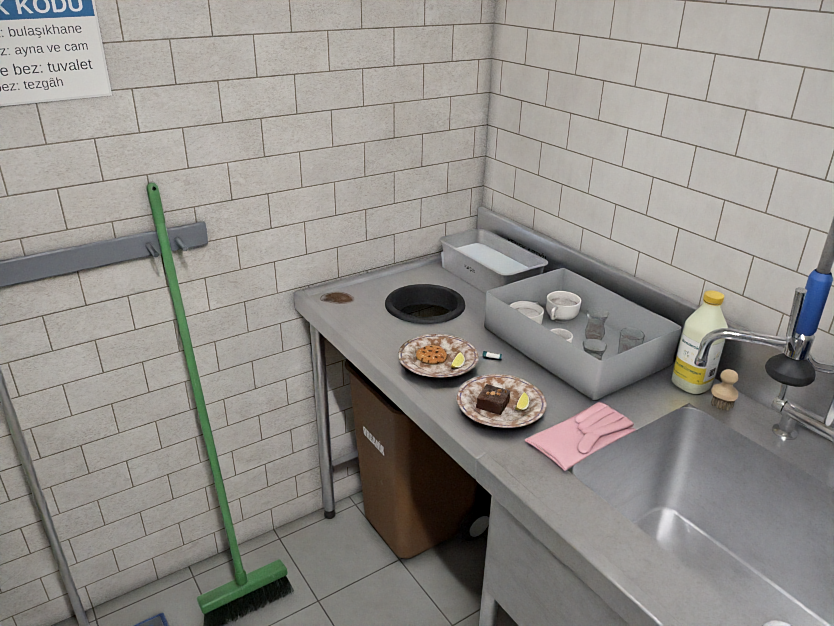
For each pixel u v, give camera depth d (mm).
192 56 1522
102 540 1926
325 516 2350
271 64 1632
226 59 1567
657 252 1670
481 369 1617
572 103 1777
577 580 1152
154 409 1846
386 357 1658
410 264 2122
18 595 1842
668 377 1598
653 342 1541
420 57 1858
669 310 1659
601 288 1783
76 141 1459
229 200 1718
